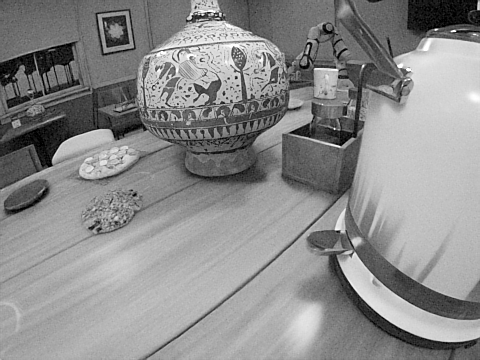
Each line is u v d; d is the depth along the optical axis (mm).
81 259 203
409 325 108
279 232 225
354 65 3127
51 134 2588
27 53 1984
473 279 77
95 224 239
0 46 1715
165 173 349
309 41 1852
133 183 330
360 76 226
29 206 294
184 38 228
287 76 276
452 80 70
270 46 247
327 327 138
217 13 250
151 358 126
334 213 242
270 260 198
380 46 85
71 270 190
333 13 2925
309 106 648
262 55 232
